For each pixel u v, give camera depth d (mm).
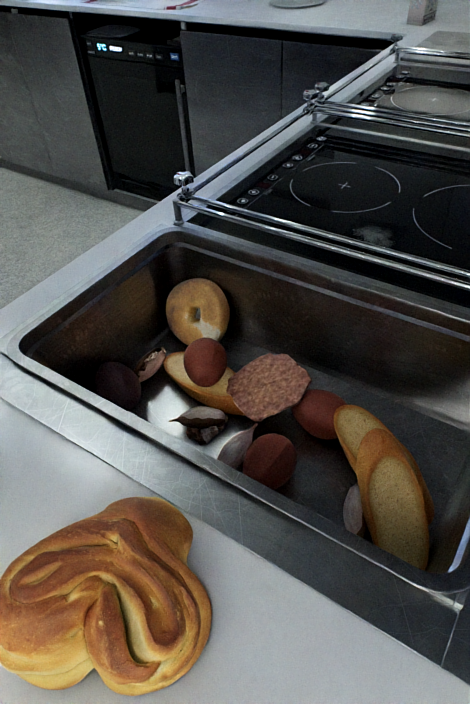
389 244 711
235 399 668
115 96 2425
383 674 345
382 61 1328
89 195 2892
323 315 684
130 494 454
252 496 444
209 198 837
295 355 751
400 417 671
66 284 691
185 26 1939
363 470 545
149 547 378
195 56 1959
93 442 496
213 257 741
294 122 968
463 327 583
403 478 539
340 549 406
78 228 2632
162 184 2529
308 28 1661
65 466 480
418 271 602
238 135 2066
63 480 469
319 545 409
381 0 1855
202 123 2130
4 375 569
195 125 2156
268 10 1842
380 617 368
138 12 1976
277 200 820
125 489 458
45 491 462
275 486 570
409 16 1571
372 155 920
